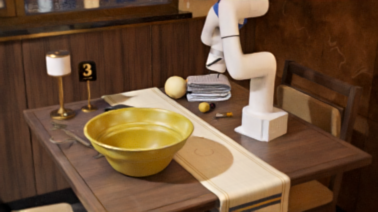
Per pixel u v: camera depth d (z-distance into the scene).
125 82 2.839
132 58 2.814
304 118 2.214
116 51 2.759
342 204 2.728
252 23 3.102
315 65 2.734
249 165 1.717
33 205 2.811
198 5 2.915
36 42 2.552
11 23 2.539
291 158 1.768
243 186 1.587
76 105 2.174
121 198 1.525
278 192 1.629
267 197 1.615
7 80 2.545
